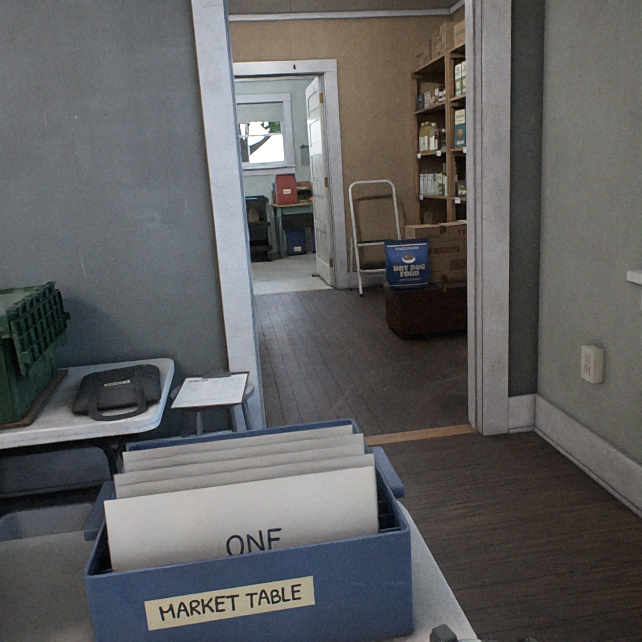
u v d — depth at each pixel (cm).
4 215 211.6
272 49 548.4
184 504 48.3
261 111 880.9
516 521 194.6
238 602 47.5
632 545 178.9
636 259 186.4
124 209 217.2
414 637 50.7
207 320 230.5
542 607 156.4
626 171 187.1
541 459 234.0
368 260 604.6
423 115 570.8
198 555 48.8
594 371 208.4
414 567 59.6
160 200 218.4
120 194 215.9
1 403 165.5
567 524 191.3
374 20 556.0
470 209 244.5
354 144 577.7
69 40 202.8
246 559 46.8
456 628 51.4
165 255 222.8
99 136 210.6
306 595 48.3
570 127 214.8
